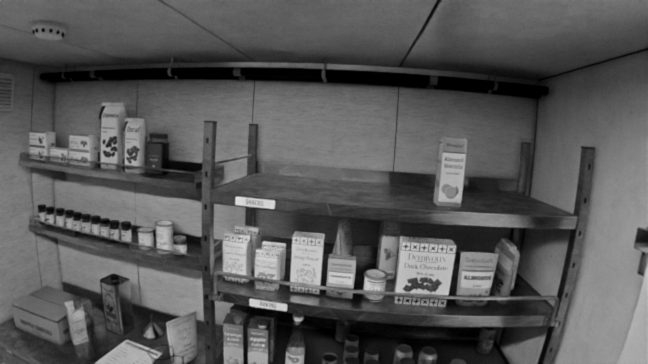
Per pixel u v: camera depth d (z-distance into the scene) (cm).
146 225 150.1
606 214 75.6
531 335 104.4
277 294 98.4
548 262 102.9
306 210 92.2
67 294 138.4
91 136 130.2
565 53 79.4
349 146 134.1
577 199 82.1
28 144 140.5
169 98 144.5
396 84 123.8
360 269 121.5
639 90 64.7
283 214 139.6
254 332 102.1
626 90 69.7
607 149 77.5
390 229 111.6
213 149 96.3
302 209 92.3
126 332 135.5
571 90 96.9
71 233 136.8
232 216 143.1
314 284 99.8
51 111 154.1
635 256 62.0
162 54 124.7
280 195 96.2
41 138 133.1
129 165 121.4
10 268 128.2
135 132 125.0
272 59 130.4
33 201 144.5
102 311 150.0
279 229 140.3
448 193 91.5
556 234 100.5
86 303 135.9
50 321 115.7
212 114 141.8
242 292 97.7
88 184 154.4
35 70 140.4
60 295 136.0
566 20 57.4
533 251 114.9
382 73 118.5
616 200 72.0
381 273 99.5
